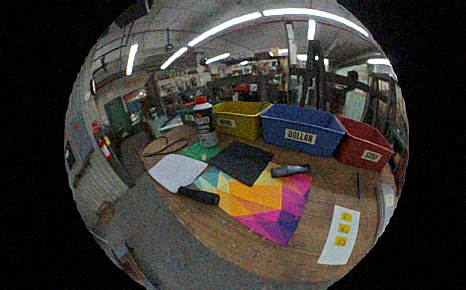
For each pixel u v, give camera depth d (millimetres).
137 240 475
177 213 236
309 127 329
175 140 631
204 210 250
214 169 384
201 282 278
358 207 130
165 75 4247
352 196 173
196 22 1581
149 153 516
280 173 299
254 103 672
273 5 912
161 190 306
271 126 425
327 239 113
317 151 358
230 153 449
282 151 431
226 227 207
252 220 215
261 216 221
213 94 1011
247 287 249
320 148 343
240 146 490
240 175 342
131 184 1171
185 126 827
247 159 406
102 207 494
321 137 318
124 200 920
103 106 1932
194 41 2055
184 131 737
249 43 4079
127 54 1371
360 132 327
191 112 693
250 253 144
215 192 298
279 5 750
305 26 1540
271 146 471
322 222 160
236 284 287
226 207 254
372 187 140
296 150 423
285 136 413
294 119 570
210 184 326
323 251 90
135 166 1687
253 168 365
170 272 290
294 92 2653
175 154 487
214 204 243
